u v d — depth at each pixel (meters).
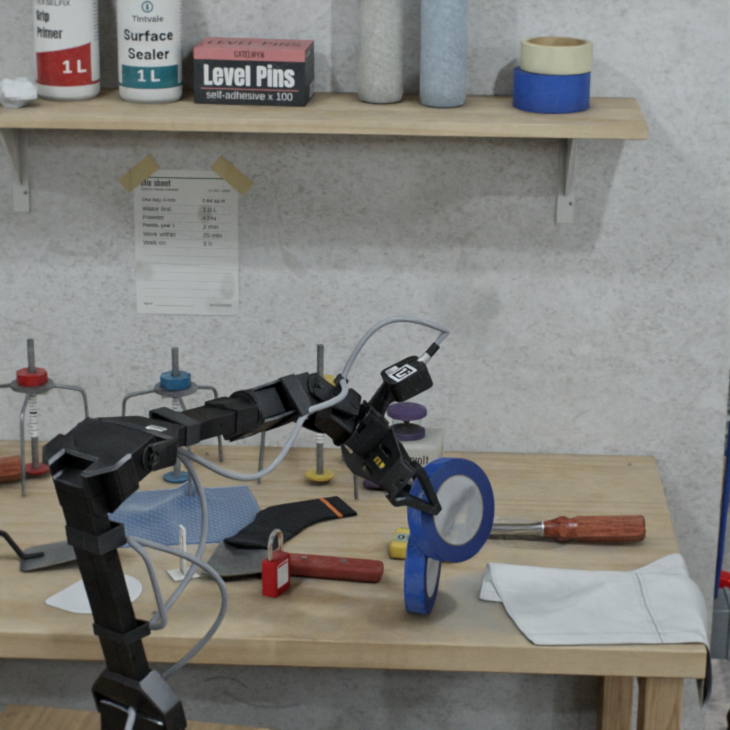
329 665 2.342
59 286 2.885
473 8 2.736
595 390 2.896
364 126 2.590
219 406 2.088
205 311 2.885
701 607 2.473
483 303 2.864
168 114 2.615
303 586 2.474
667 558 2.548
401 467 2.181
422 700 3.062
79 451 1.925
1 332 2.910
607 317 2.862
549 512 2.708
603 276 2.843
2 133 2.706
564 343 2.877
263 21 2.754
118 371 2.921
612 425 2.912
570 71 2.634
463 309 2.868
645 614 2.400
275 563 2.425
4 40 2.778
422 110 2.657
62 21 2.656
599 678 3.013
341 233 2.841
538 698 3.052
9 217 2.856
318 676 3.058
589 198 2.810
